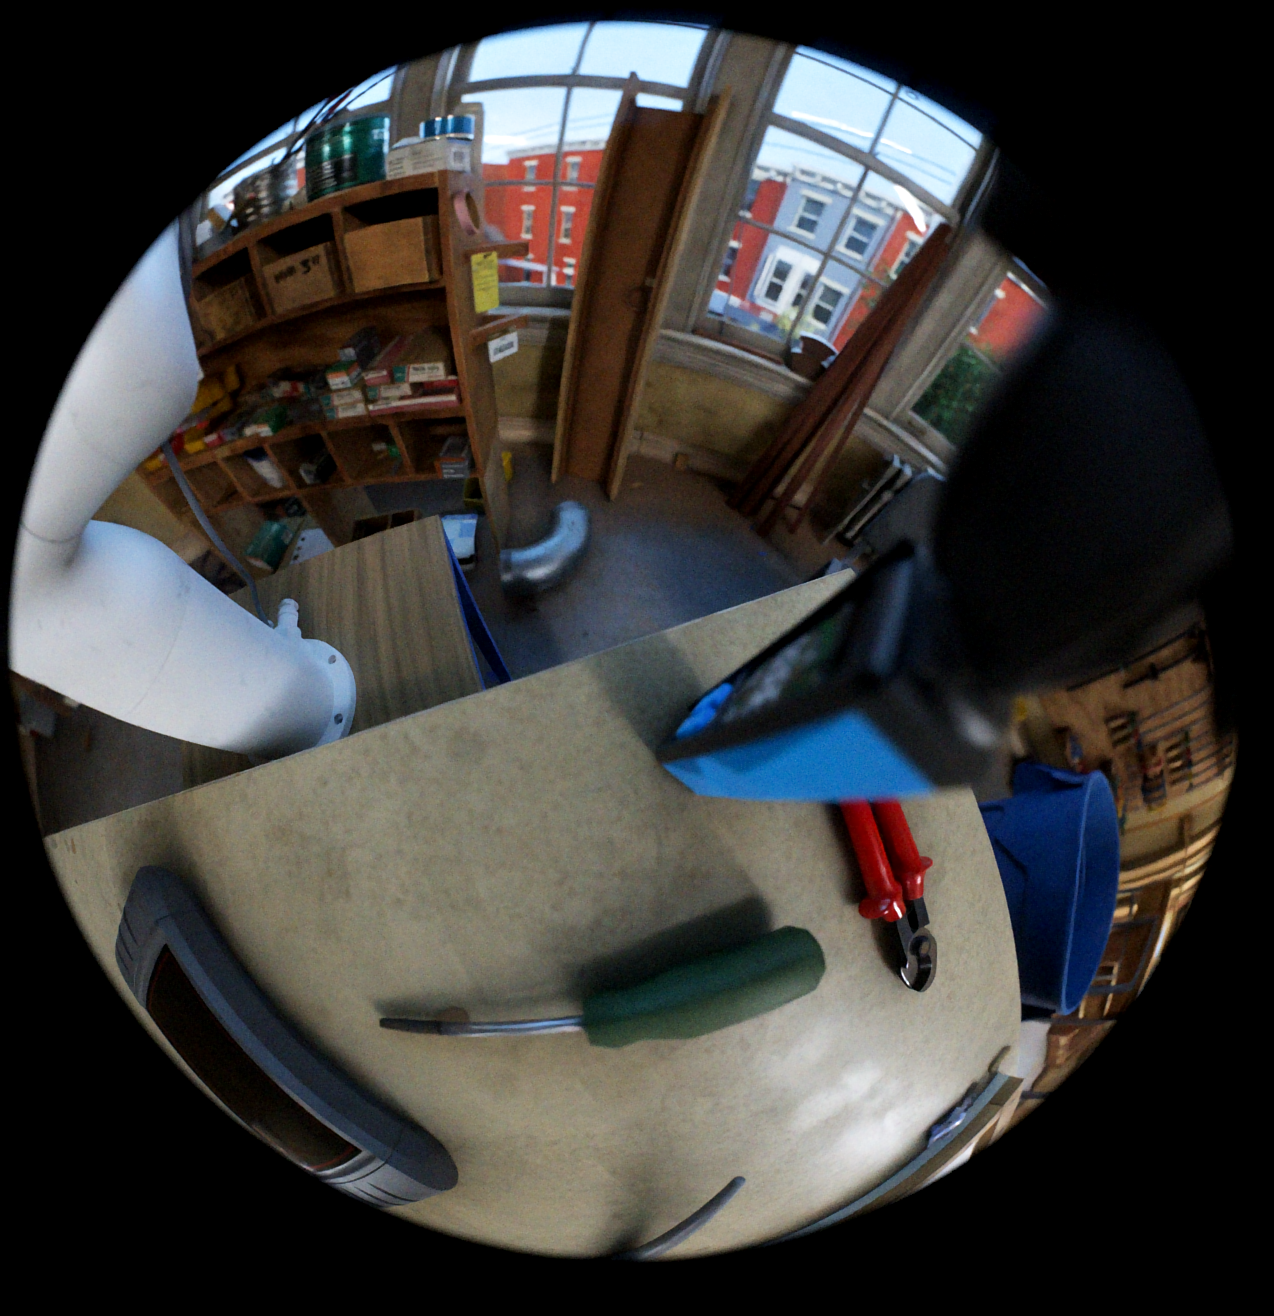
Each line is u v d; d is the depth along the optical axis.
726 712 0.109
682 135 0.365
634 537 1.358
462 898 0.118
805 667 0.073
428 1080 0.070
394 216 0.315
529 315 0.942
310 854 0.108
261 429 0.476
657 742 0.166
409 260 0.304
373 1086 0.058
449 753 0.145
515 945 0.114
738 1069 0.094
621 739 0.163
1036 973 0.207
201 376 0.291
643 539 1.362
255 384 0.536
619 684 0.176
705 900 0.136
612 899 0.130
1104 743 0.754
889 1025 0.104
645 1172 0.053
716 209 0.603
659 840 0.145
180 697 0.086
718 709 0.118
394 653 0.250
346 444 0.664
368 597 0.266
